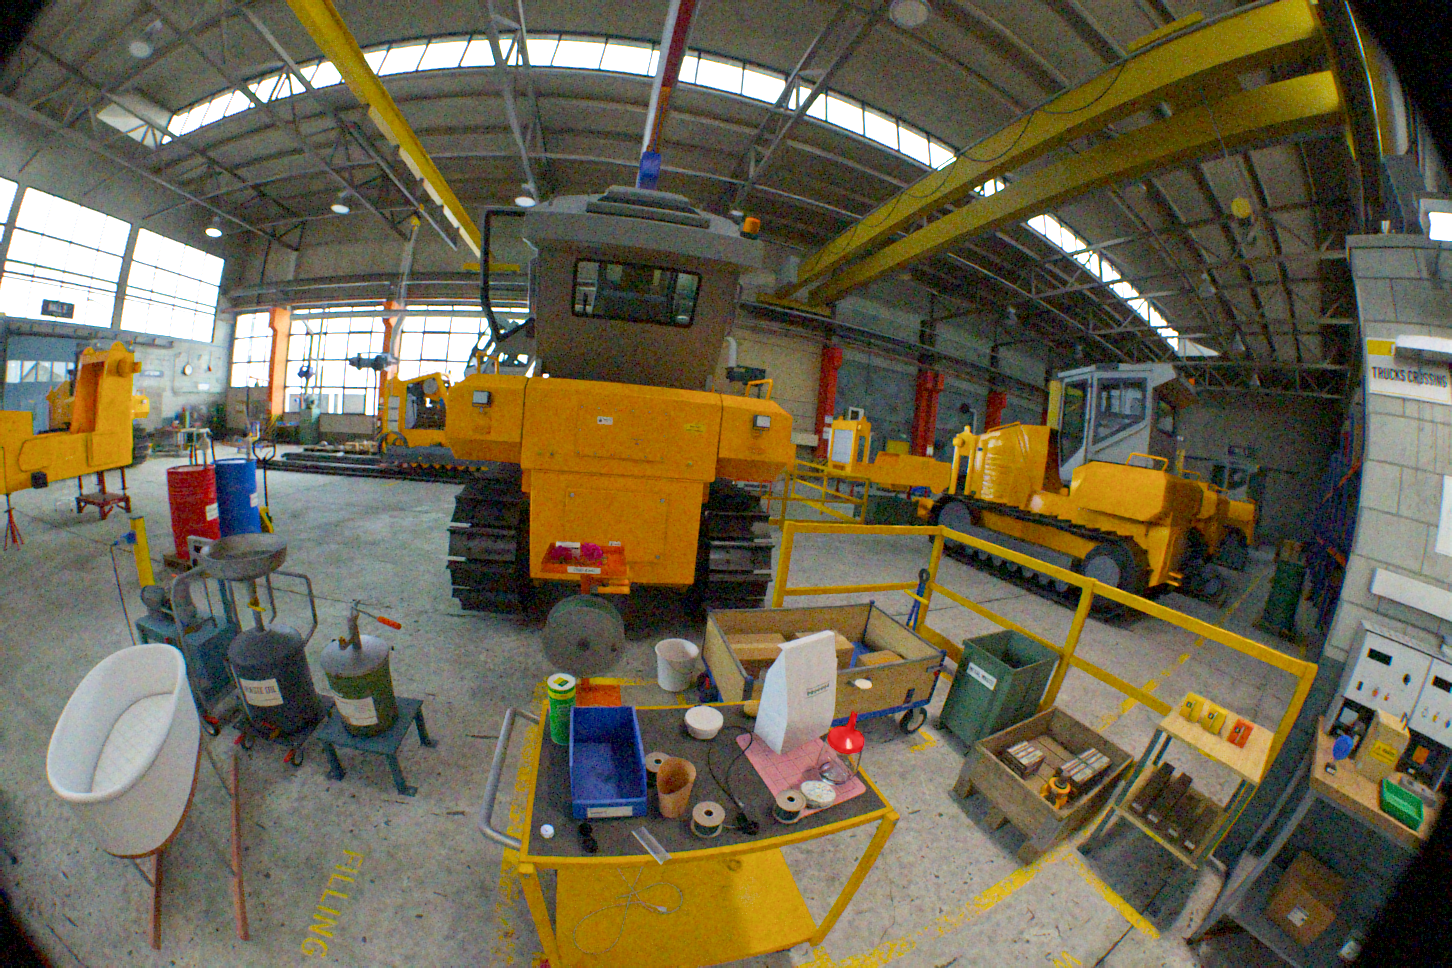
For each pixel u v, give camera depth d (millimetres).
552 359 3009
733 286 2801
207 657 1084
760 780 816
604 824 652
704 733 947
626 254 2474
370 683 1267
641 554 2791
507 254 13762
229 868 469
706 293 2816
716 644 2173
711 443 2797
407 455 8125
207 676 1058
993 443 5975
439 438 8451
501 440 2500
